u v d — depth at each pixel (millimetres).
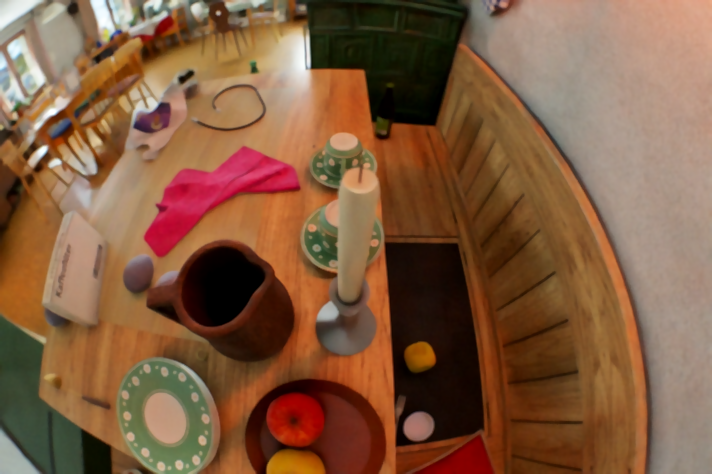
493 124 672
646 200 250
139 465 395
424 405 572
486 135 734
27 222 1331
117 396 260
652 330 217
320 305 409
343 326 345
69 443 296
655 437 125
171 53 3373
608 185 342
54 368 272
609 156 329
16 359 360
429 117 1298
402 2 758
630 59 205
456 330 680
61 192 1534
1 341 359
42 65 1322
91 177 1619
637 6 123
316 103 720
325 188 538
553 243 456
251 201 514
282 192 529
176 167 570
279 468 223
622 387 218
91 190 1533
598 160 361
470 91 784
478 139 789
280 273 435
